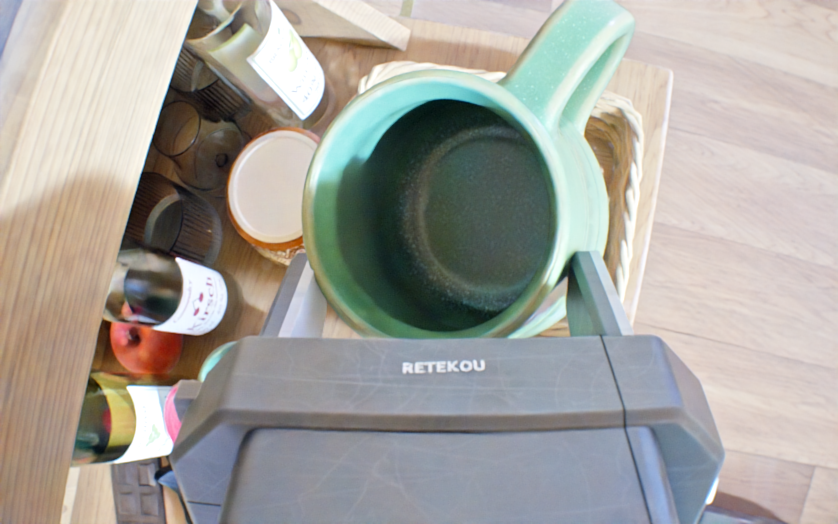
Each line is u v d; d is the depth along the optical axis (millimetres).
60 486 186
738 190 1362
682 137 1416
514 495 110
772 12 1405
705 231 1367
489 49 646
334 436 126
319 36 685
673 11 1470
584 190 211
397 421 126
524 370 133
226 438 132
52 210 166
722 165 1381
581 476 112
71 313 182
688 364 1327
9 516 164
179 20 202
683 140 1414
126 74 184
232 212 609
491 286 280
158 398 552
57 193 167
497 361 136
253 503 113
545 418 123
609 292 176
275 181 602
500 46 643
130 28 181
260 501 113
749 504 1227
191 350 663
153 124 203
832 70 1342
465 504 110
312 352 143
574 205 192
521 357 137
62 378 182
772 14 1404
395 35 658
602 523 103
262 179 605
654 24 1477
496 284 279
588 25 182
